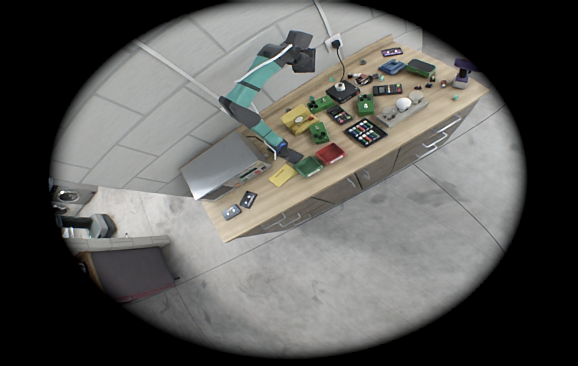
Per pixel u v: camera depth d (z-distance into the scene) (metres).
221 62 0.717
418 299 1.286
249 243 1.916
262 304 1.699
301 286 1.627
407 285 1.348
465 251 1.268
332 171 0.884
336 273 1.559
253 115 0.623
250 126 0.652
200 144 1.086
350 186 1.196
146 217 2.585
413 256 1.394
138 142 0.873
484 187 1.330
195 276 2.043
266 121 1.100
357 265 1.521
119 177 1.004
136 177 1.073
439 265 1.309
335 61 0.957
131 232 2.638
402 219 1.496
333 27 0.759
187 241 2.207
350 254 1.564
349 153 0.877
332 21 0.726
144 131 0.837
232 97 0.568
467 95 0.746
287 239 1.789
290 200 0.919
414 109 0.790
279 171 0.975
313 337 1.455
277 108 1.075
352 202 1.671
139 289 1.648
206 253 2.068
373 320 1.348
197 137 1.029
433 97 0.801
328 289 1.543
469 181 1.383
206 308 1.890
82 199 3.253
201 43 0.613
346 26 0.775
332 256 1.610
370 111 0.856
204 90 0.798
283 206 0.924
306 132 0.987
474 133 1.445
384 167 1.146
